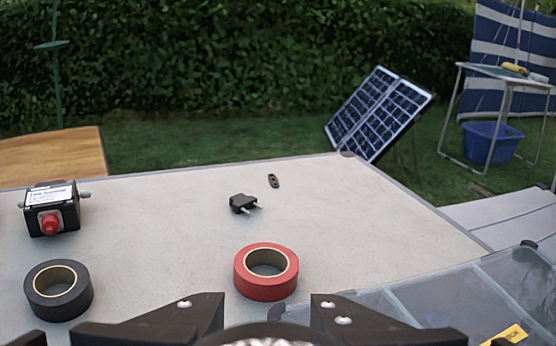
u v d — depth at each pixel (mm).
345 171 551
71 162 1476
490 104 3451
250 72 2829
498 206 619
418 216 444
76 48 2340
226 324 281
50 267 293
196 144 2527
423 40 3349
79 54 2334
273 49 2802
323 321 134
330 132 2811
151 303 295
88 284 284
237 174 521
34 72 2298
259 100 2944
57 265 297
